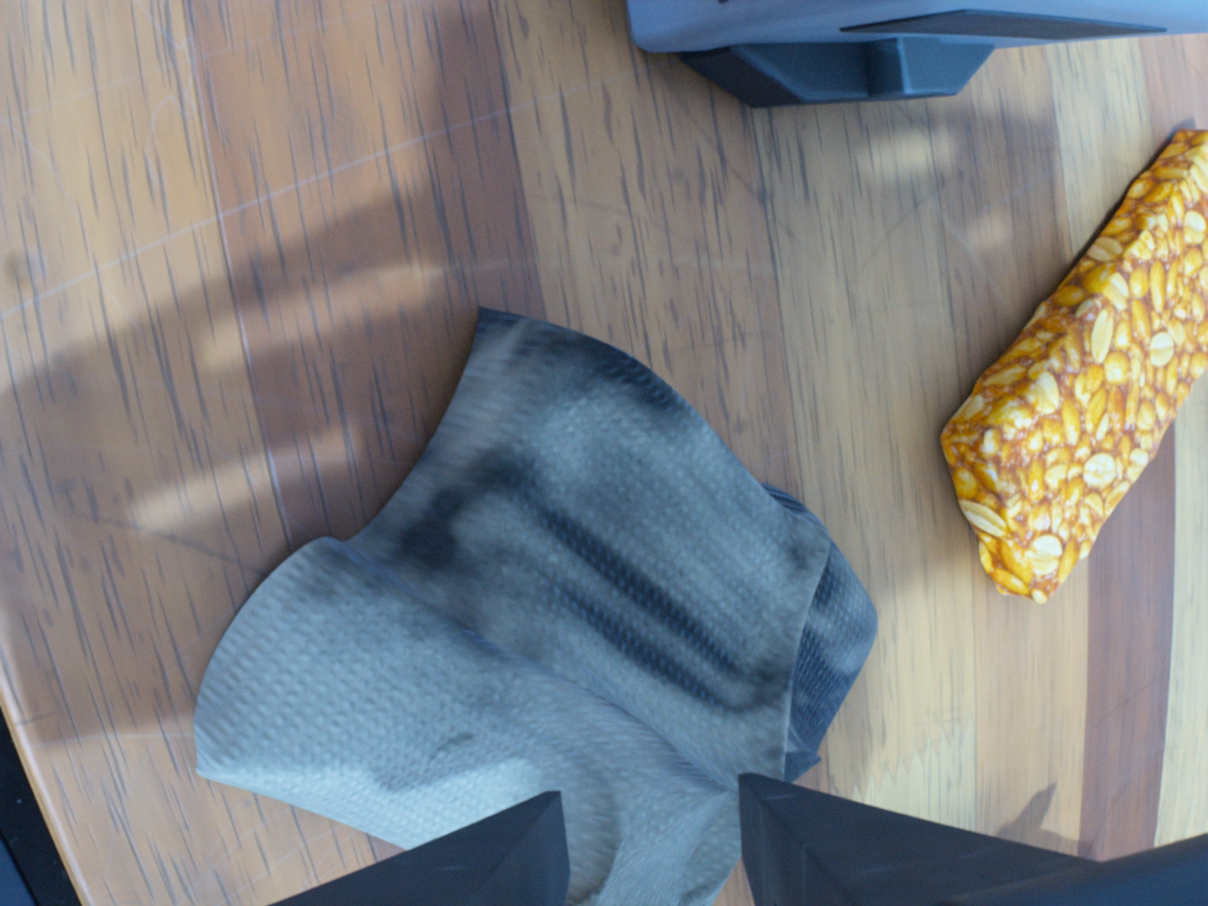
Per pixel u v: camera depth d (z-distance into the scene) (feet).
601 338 0.548
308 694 0.446
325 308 0.474
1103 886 0.168
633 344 0.558
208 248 0.443
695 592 0.498
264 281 0.458
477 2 0.488
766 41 0.511
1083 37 0.539
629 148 0.541
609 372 0.468
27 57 0.389
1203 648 0.945
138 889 0.460
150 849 0.461
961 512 0.710
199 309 0.445
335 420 0.484
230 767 0.438
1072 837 0.864
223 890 0.482
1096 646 0.830
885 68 0.544
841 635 0.586
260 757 0.438
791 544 0.527
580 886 0.505
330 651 0.451
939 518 0.698
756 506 0.516
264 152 0.449
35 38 0.389
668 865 0.555
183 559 0.456
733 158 0.575
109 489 0.435
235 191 0.445
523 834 0.338
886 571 0.678
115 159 0.416
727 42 0.499
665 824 0.496
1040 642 0.783
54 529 0.425
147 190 0.426
